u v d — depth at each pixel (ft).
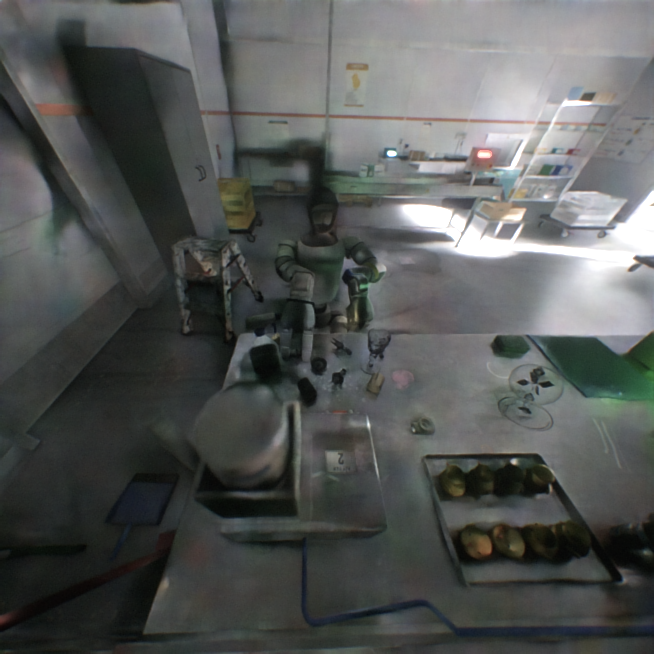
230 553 1.489
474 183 10.296
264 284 8.878
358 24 12.926
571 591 1.402
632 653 1.779
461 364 2.680
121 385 5.496
